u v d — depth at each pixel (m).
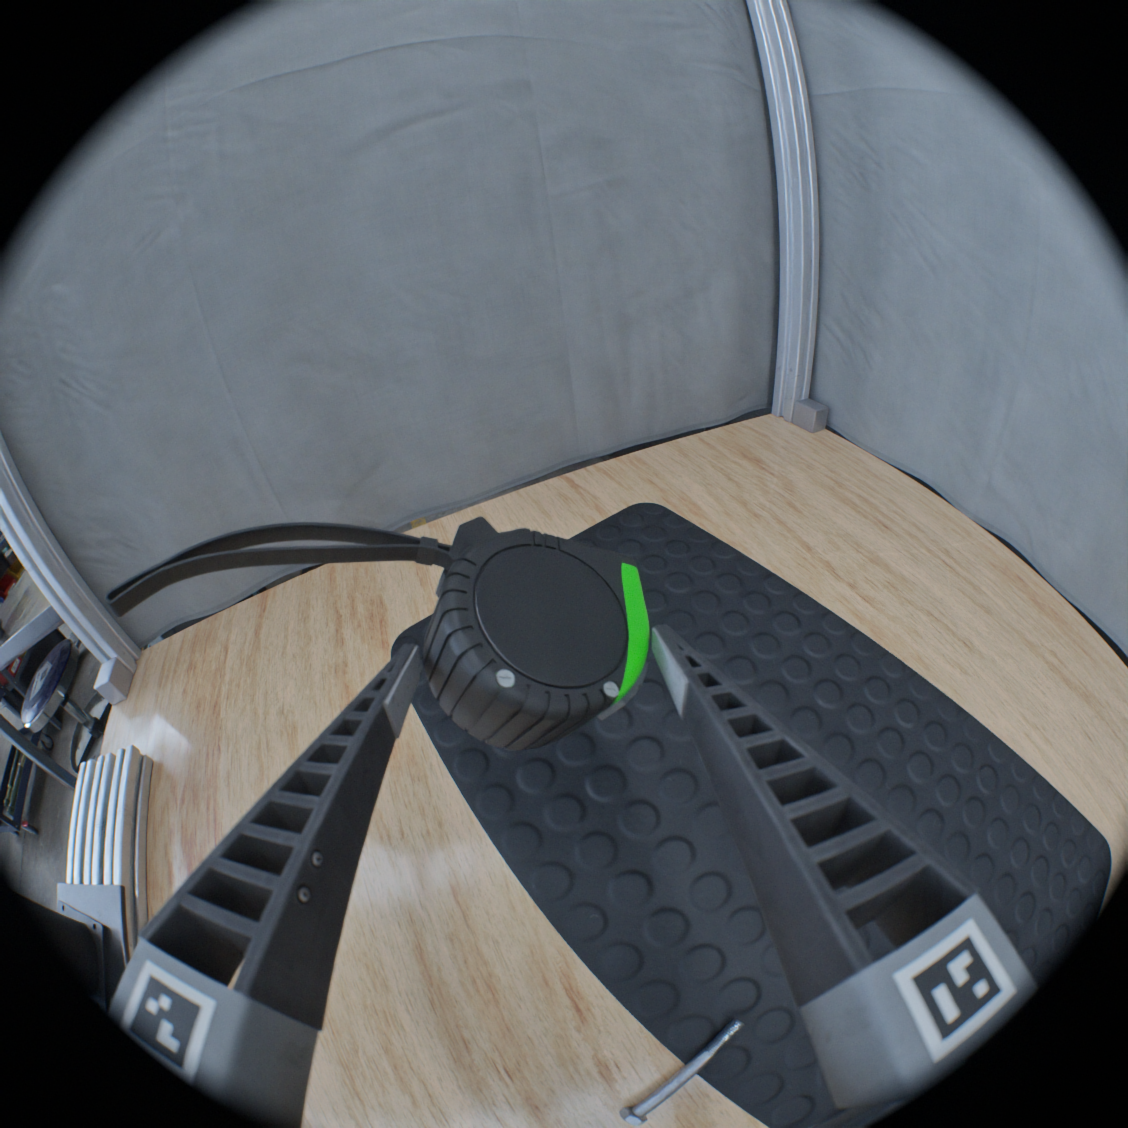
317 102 0.150
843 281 0.376
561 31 0.161
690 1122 0.054
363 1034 0.099
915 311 0.300
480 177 0.256
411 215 0.259
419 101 0.185
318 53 0.110
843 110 0.199
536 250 0.322
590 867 0.177
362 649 0.313
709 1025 0.099
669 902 0.157
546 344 0.389
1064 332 0.137
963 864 0.115
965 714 0.184
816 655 0.252
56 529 0.211
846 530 0.347
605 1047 0.100
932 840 0.135
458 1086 0.080
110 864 0.117
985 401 0.265
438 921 0.159
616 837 0.188
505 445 0.436
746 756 0.068
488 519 0.427
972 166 0.123
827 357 0.465
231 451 0.305
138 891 0.122
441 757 0.235
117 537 0.272
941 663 0.223
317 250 0.244
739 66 0.212
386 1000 0.119
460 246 0.294
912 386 0.354
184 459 0.279
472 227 0.286
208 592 0.354
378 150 0.207
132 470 0.246
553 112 0.230
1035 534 0.252
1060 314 0.132
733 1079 0.070
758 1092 0.059
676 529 0.372
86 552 0.248
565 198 0.297
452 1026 0.110
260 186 0.177
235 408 0.284
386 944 0.146
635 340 0.426
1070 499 0.194
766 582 0.309
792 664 0.251
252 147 0.147
